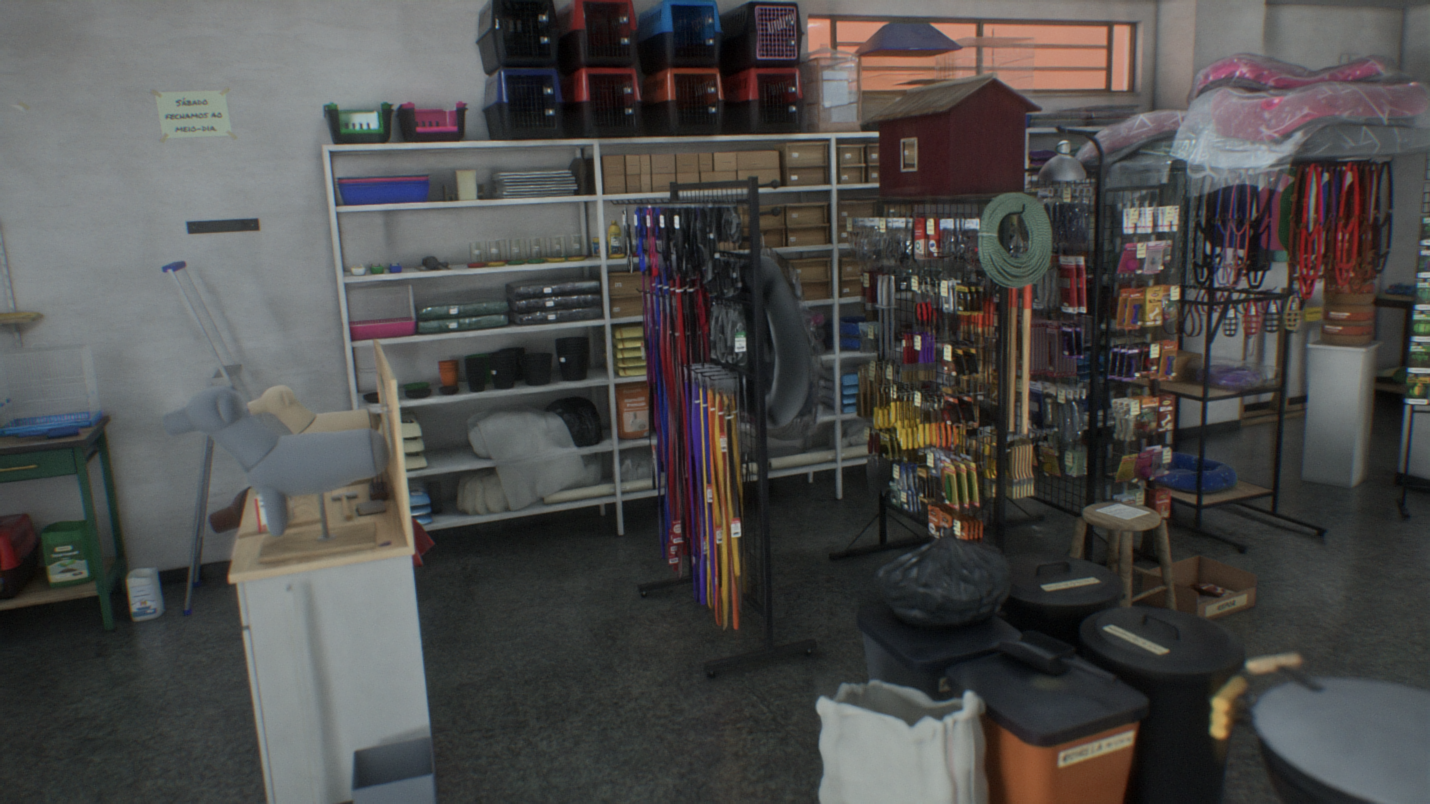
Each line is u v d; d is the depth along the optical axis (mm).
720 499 4005
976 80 3992
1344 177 4444
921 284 4311
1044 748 2503
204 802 3201
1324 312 5780
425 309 4949
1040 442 4851
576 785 3205
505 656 4130
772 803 3067
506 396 5565
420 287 5300
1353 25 7367
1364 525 5189
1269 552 4883
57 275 4700
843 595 4594
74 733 3664
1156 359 4507
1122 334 6729
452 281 5354
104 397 4856
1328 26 7281
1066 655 2750
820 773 3213
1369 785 1623
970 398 4096
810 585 4725
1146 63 6752
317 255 5092
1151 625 2980
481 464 5154
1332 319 5721
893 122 4275
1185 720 2772
